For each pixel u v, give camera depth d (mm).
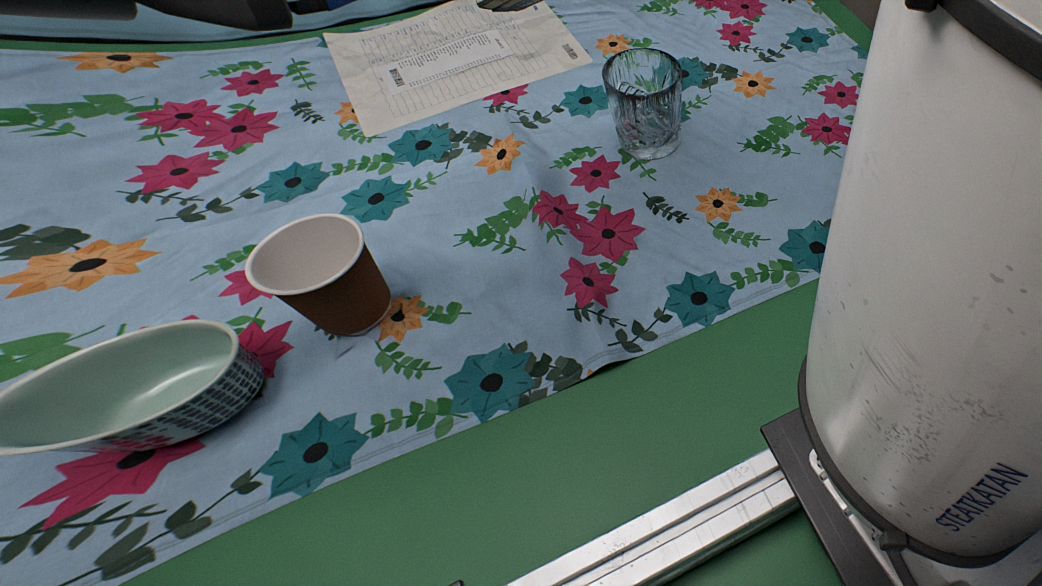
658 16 883
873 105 104
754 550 451
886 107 99
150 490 470
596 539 415
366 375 522
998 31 71
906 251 105
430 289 578
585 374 526
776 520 461
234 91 739
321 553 440
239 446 484
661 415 512
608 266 604
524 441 494
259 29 272
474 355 538
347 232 526
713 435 504
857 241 121
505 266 599
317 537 446
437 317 560
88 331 545
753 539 456
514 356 539
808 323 574
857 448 161
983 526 145
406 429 494
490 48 814
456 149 696
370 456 480
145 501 466
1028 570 341
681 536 418
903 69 92
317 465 475
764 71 813
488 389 519
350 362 528
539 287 584
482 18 852
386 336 545
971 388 110
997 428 113
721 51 837
